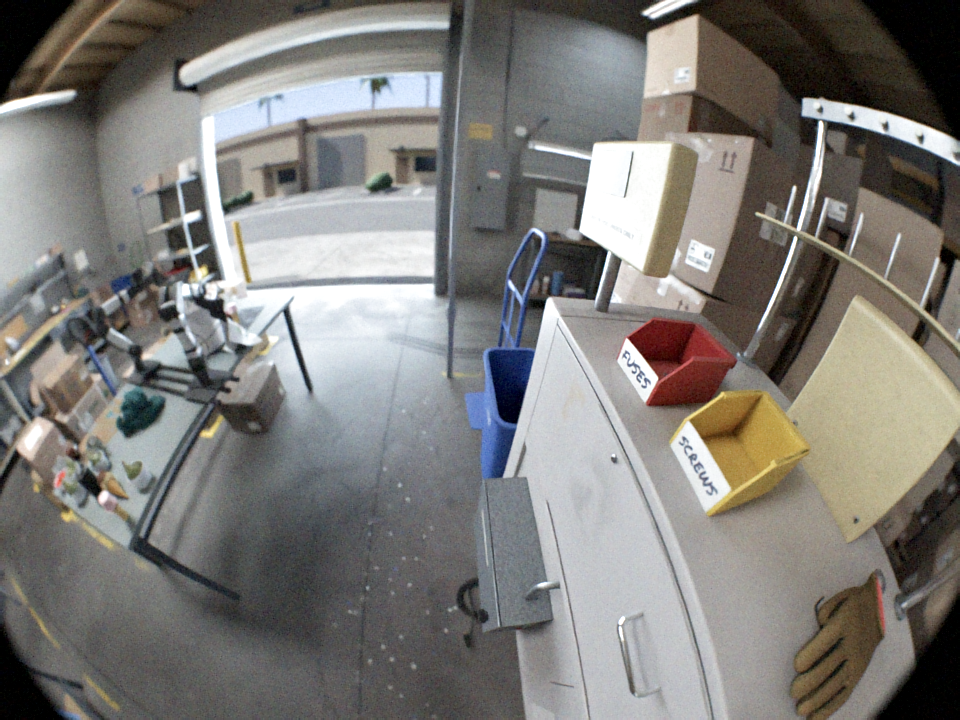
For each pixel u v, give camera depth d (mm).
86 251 1882
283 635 843
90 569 550
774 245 528
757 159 398
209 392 948
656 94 852
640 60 1887
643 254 366
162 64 1084
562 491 462
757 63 447
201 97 1658
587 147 2660
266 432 1799
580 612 330
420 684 782
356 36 1678
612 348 441
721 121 700
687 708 93
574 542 393
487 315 3317
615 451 316
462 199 3033
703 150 544
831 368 209
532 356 1447
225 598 890
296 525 1326
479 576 730
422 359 2595
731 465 256
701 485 230
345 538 1321
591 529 349
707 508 215
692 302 711
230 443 1668
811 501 196
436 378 2404
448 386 2337
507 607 466
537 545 578
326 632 912
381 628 978
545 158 2760
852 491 147
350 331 2898
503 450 1162
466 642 951
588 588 325
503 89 2264
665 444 289
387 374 2404
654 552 218
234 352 1214
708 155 532
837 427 193
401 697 720
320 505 1450
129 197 2107
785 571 142
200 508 1241
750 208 479
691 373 310
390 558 1270
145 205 2289
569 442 458
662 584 193
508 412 1674
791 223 479
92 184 1562
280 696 588
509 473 879
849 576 95
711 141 504
